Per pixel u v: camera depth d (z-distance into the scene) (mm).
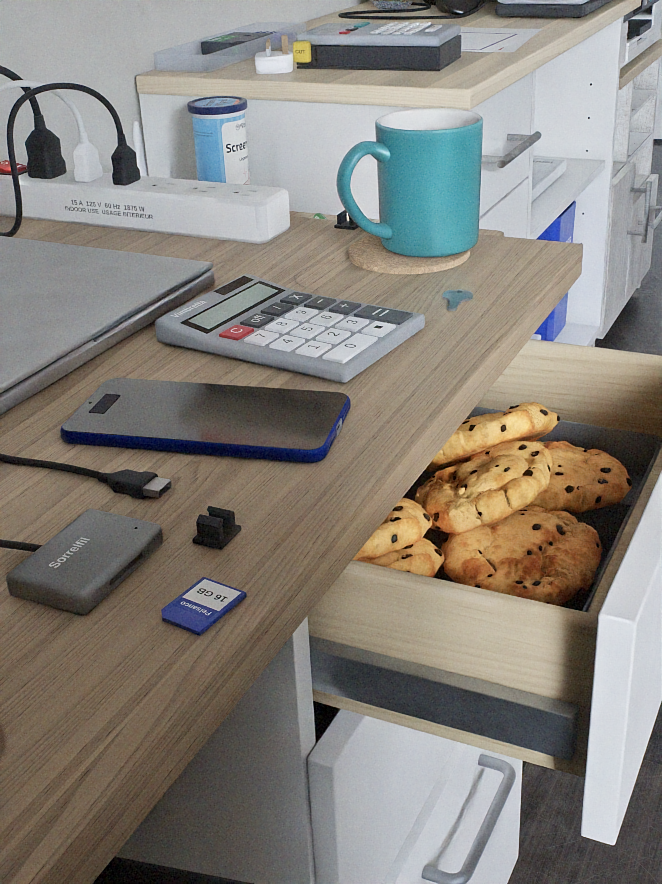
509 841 1136
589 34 1809
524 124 1673
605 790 568
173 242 931
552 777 1392
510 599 583
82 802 382
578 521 799
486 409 907
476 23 1832
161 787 415
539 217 1928
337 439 609
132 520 520
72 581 478
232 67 1558
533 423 768
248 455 591
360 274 842
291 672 625
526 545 694
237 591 484
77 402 664
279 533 527
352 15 1985
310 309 746
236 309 751
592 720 552
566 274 848
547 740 593
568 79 2212
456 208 835
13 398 656
